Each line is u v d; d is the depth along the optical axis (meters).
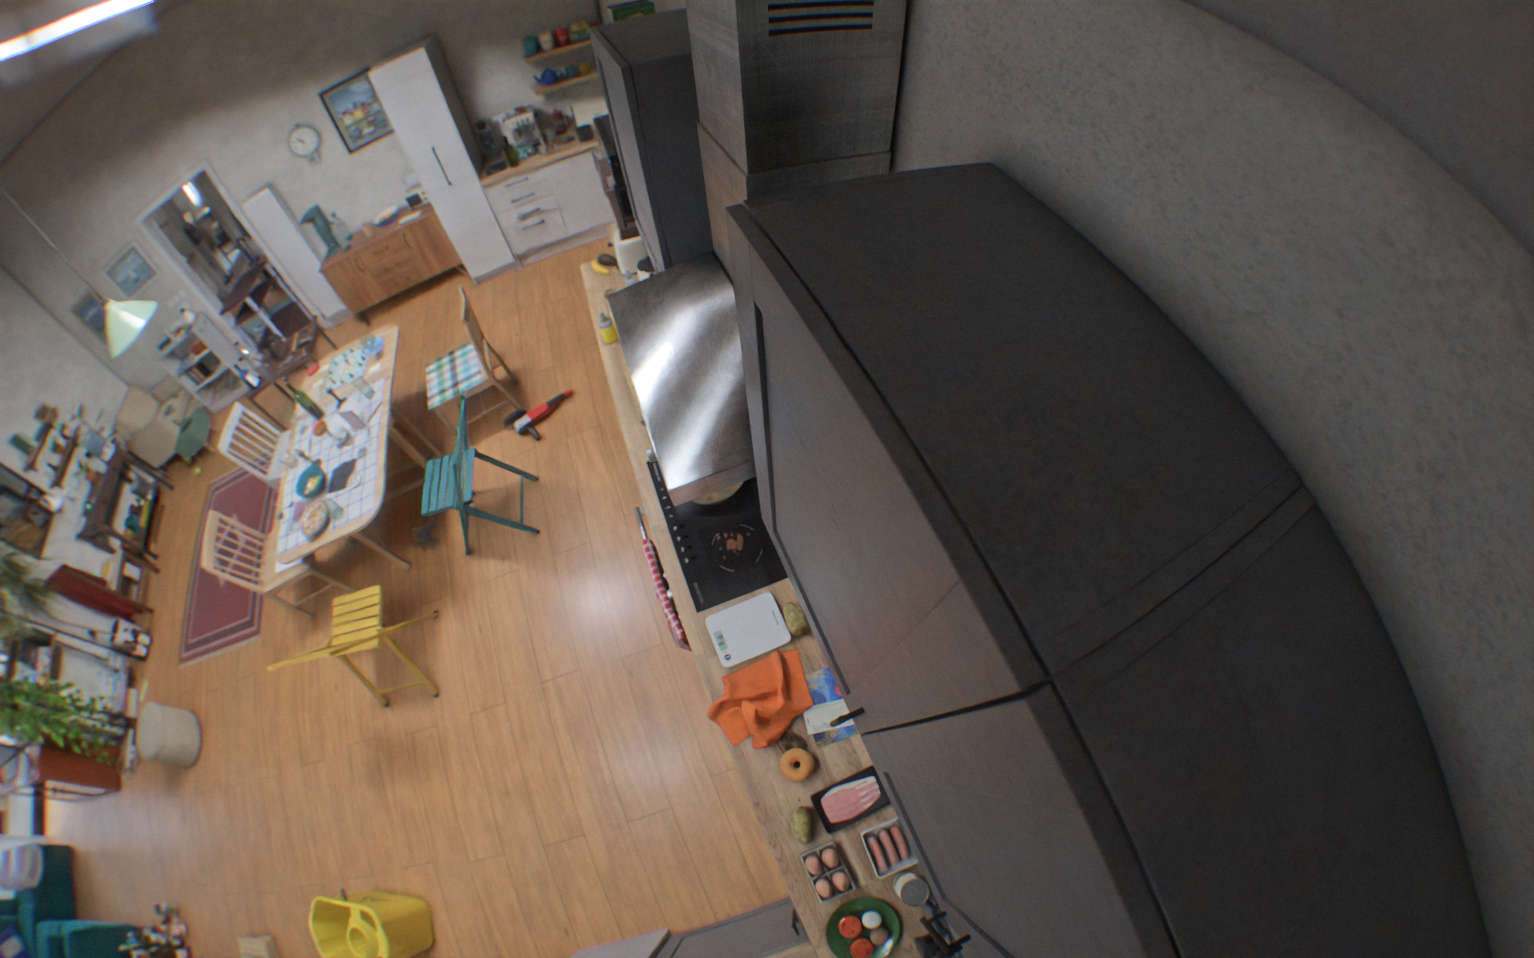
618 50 0.806
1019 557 0.272
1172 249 0.340
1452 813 0.143
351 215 3.061
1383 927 0.123
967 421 0.316
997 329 0.358
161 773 1.738
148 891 1.271
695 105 0.847
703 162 0.781
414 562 2.571
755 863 1.883
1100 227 0.404
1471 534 0.150
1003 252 0.407
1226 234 0.284
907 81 0.552
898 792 0.731
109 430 2.313
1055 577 0.265
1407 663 0.207
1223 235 0.287
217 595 2.425
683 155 0.935
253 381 2.360
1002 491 0.292
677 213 1.053
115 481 2.177
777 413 0.599
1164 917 0.172
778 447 0.667
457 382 2.617
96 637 1.818
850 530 0.479
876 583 0.458
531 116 2.967
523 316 3.522
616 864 1.870
